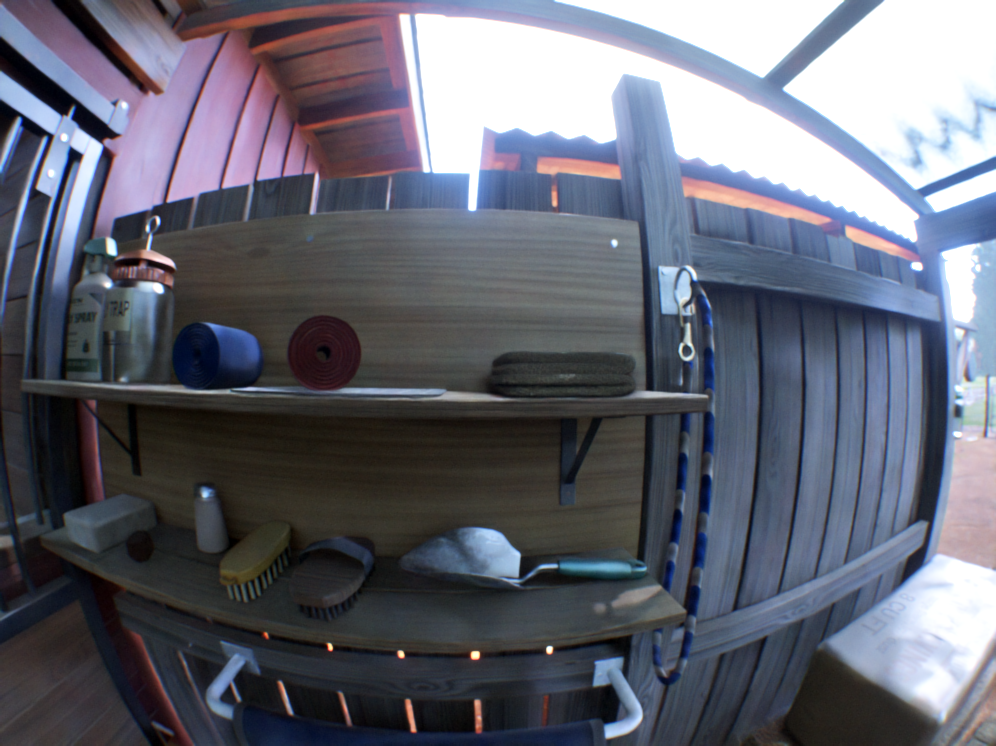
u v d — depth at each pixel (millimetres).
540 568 462
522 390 383
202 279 532
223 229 539
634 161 627
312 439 545
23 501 402
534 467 578
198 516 440
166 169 757
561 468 577
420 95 1805
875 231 946
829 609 734
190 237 531
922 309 743
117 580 292
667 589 564
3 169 230
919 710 184
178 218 605
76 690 230
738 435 708
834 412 744
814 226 762
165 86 592
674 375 601
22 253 427
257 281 544
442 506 561
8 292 416
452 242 579
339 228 562
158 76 550
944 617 333
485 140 838
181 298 526
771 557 710
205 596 331
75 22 421
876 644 390
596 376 385
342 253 561
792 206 898
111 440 493
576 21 647
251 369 456
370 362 559
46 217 392
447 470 564
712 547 693
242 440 531
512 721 632
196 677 550
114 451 493
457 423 569
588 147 824
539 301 589
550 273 593
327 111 1633
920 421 803
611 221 607
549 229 596
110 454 491
